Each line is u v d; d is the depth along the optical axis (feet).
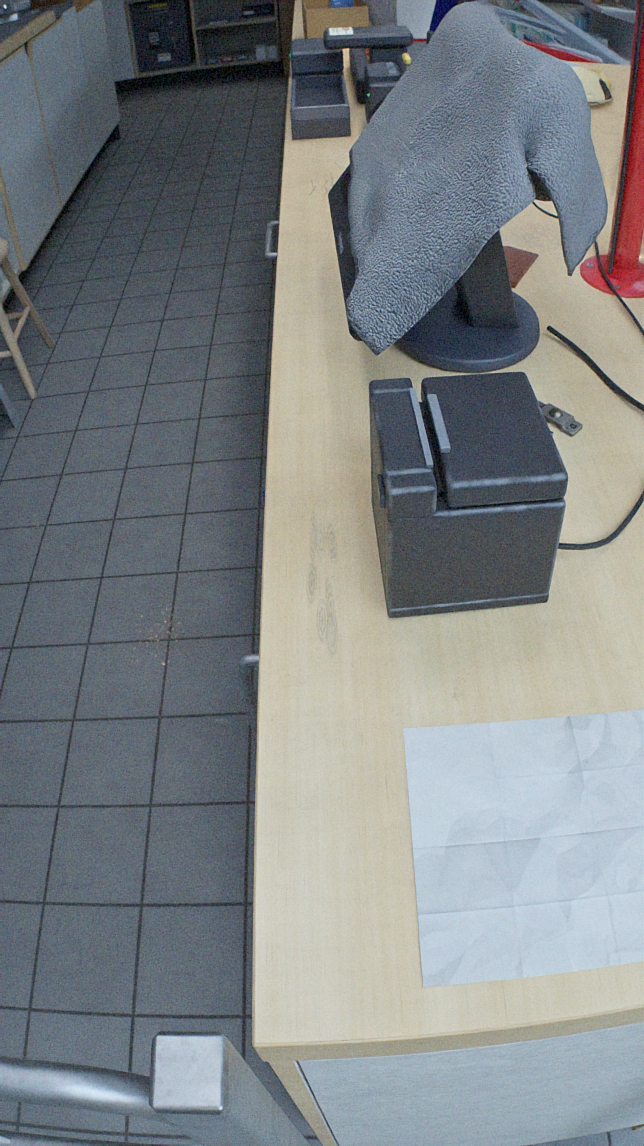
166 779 5.094
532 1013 1.326
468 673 1.848
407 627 1.948
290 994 1.376
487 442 1.767
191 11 15.700
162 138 14.009
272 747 1.740
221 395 7.934
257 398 7.863
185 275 9.814
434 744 1.721
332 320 2.932
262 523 6.658
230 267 9.880
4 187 8.805
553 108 1.766
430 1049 1.392
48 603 6.169
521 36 9.454
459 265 1.964
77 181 11.704
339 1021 1.339
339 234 2.633
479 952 1.409
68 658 5.792
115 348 8.703
